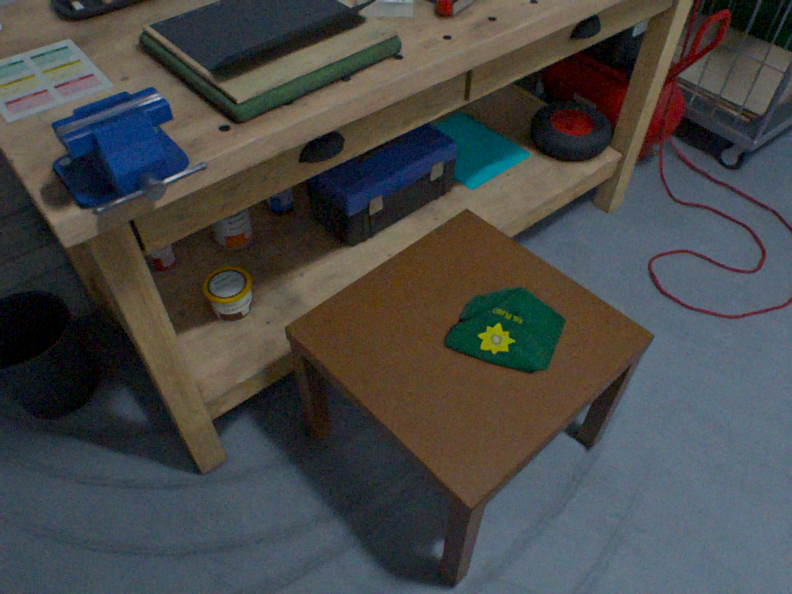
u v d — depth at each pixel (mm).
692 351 1868
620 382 1434
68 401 1688
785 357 1856
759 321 1942
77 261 1679
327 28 1173
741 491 1591
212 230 1768
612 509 1560
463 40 1234
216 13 1206
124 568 1465
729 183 2365
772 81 2455
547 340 1333
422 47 1216
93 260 1069
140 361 1838
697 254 2115
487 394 1250
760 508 1563
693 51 1961
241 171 1121
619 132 2043
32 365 1529
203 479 1606
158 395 1765
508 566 1471
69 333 1598
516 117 2206
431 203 1915
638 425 1710
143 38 1179
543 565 1473
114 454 1650
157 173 889
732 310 1970
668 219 2236
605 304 1400
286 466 1630
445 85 1323
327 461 1639
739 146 2330
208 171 1007
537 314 1366
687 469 1628
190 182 998
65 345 1586
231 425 1705
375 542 1506
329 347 1322
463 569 1380
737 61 2550
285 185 1208
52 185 950
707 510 1559
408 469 1626
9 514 1546
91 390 1752
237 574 1458
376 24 1183
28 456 1645
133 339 1227
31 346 1759
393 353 1313
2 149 1008
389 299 1407
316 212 1846
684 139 2541
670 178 2383
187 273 1727
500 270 1465
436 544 1503
